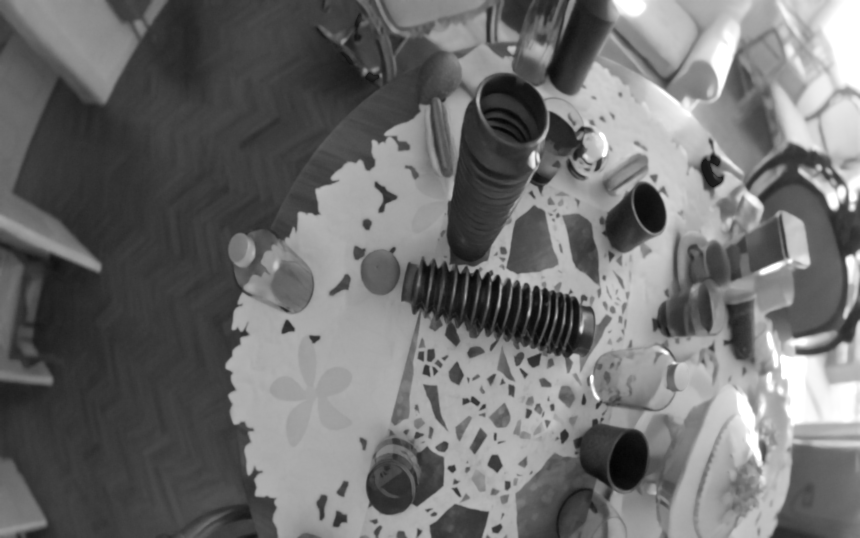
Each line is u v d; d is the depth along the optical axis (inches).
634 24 44.72
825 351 17.31
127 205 54.46
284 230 20.88
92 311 49.50
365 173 21.66
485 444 18.35
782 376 18.67
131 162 56.70
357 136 22.29
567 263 20.56
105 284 50.80
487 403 18.83
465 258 19.60
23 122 55.64
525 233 20.92
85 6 41.83
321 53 61.11
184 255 52.24
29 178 57.72
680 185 22.10
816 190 16.40
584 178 21.14
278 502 17.38
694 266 19.31
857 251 12.38
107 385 46.55
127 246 52.55
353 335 19.57
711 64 35.00
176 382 47.59
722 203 22.02
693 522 11.46
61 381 45.68
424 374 19.15
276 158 56.00
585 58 19.58
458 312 17.42
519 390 18.98
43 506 37.58
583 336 16.80
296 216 21.08
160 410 46.38
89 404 45.34
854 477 18.54
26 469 38.86
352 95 58.70
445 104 21.19
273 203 54.21
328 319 19.74
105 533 39.49
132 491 42.54
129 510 41.57
